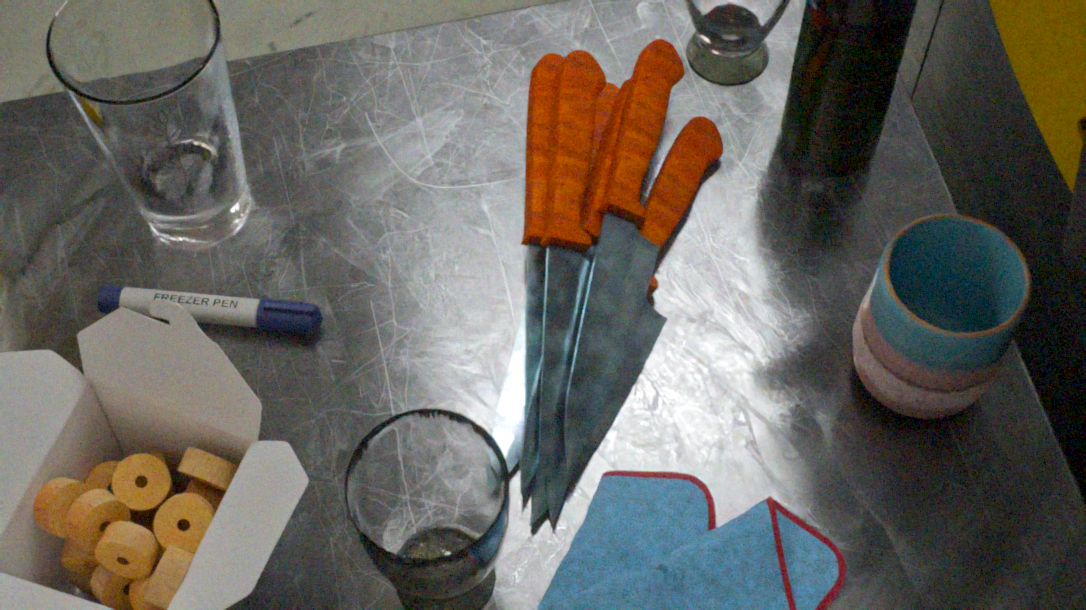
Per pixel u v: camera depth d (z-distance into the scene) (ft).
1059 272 2.945
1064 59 1.540
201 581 2.304
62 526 2.437
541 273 2.840
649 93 2.969
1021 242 3.091
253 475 2.395
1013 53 1.592
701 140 3.010
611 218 2.862
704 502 2.683
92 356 2.474
